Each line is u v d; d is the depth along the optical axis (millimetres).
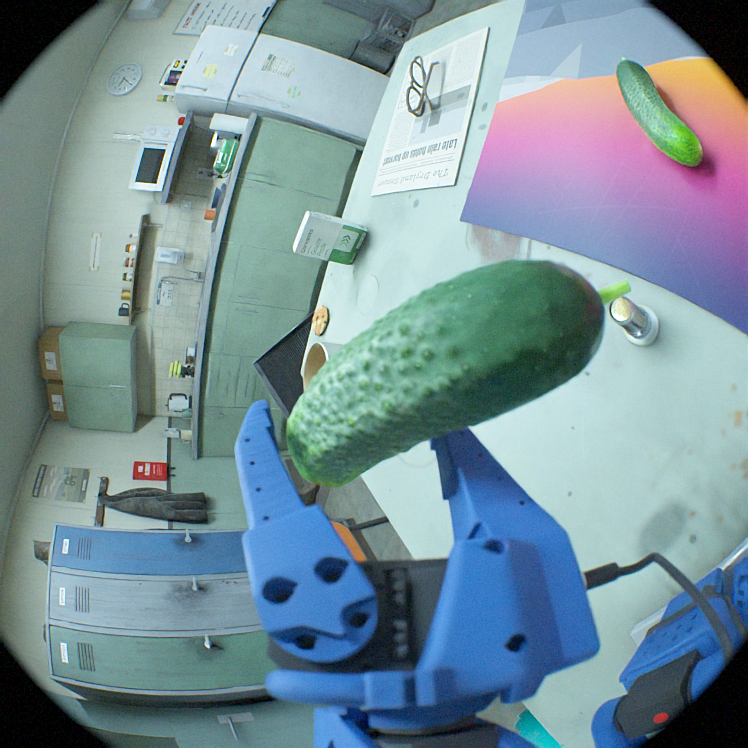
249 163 1759
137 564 1155
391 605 55
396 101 481
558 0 170
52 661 451
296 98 1609
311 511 65
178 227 2191
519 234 280
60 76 767
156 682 688
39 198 1321
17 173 896
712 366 138
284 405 1980
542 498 248
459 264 352
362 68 1642
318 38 1806
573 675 170
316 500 2492
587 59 177
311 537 59
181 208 2108
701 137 112
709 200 124
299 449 105
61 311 1951
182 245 2274
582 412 226
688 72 92
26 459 1562
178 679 752
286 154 1828
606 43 150
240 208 1881
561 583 53
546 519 70
